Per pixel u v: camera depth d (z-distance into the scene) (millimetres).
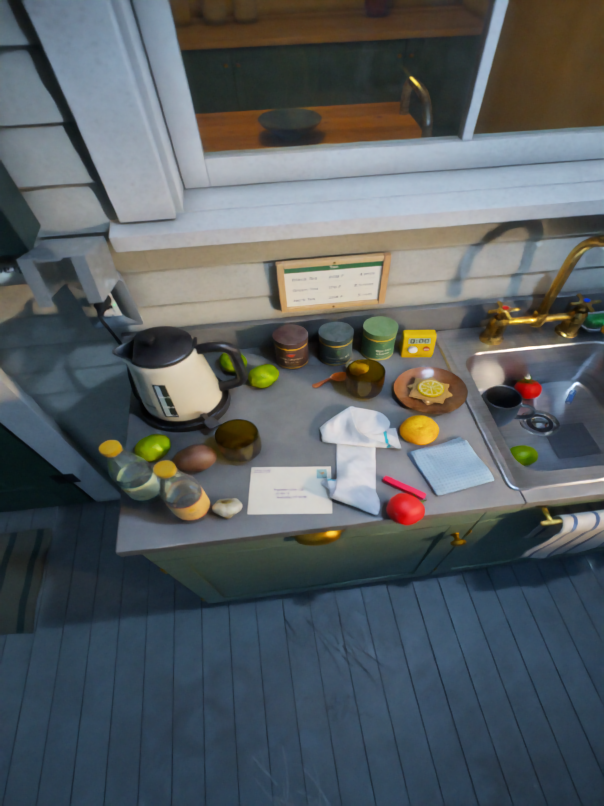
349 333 1057
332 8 3186
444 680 1444
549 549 1125
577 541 1075
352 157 890
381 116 2451
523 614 1562
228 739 1359
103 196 808
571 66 2317
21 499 1733
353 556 1222
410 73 3081
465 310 1143
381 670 1464
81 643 1525
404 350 1118
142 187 781
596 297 1163
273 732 1367
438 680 1445
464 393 1044
